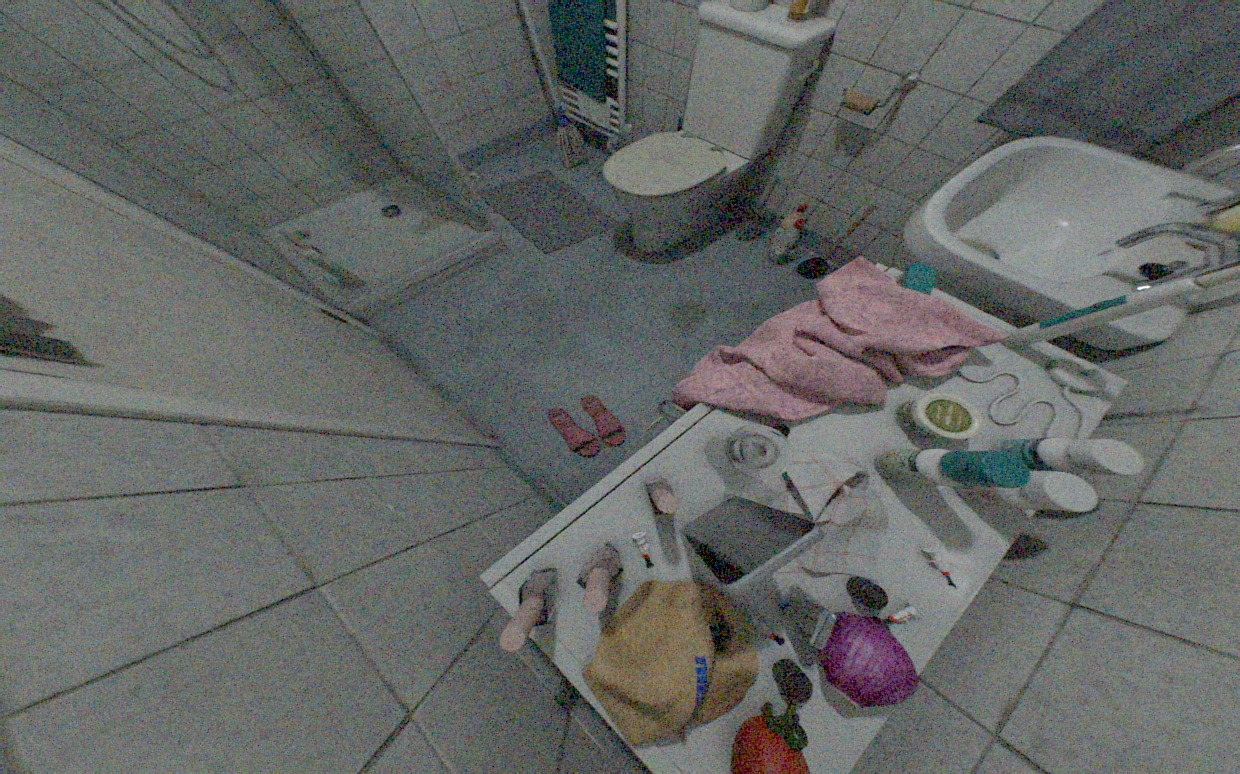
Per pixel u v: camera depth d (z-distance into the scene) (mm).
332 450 468
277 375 554
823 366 354
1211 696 199
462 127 1624
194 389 394
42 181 562
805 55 939
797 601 293
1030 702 247
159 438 300
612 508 345
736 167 1225
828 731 272
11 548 183
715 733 272
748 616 301
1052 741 224
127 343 383
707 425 383
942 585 316
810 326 397
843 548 325
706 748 268
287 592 264
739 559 208
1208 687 202
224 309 626
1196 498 285
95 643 175
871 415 388
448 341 1365
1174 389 384
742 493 351
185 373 407
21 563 181
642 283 1493
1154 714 207
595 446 1156
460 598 393
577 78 1526
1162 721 203
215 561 247
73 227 509
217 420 358
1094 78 693
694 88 1157
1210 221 500
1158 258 503
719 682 259
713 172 1151
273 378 538
